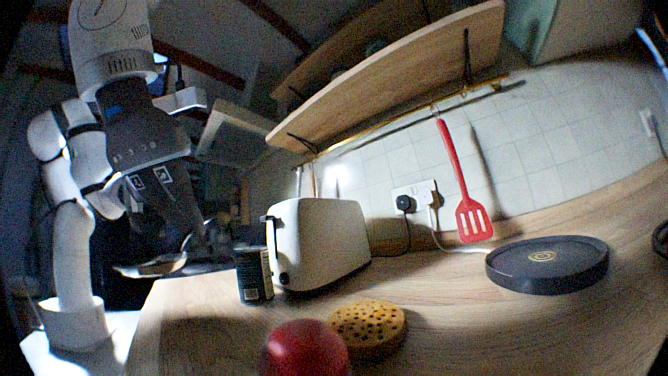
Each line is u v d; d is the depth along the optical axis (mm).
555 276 73
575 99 168
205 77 1017
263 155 1030
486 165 347
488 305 113
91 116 109
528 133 273
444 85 429
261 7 618
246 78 1182
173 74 845
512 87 295
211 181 1232
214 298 225
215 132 679
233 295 248
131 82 59
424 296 181
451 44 284
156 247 2395
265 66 1080
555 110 216
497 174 326
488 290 138
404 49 312
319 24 867
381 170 544
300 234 269
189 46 710
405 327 115
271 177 996
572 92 171
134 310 904
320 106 494
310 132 634
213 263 600
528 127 273
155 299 167
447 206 403
